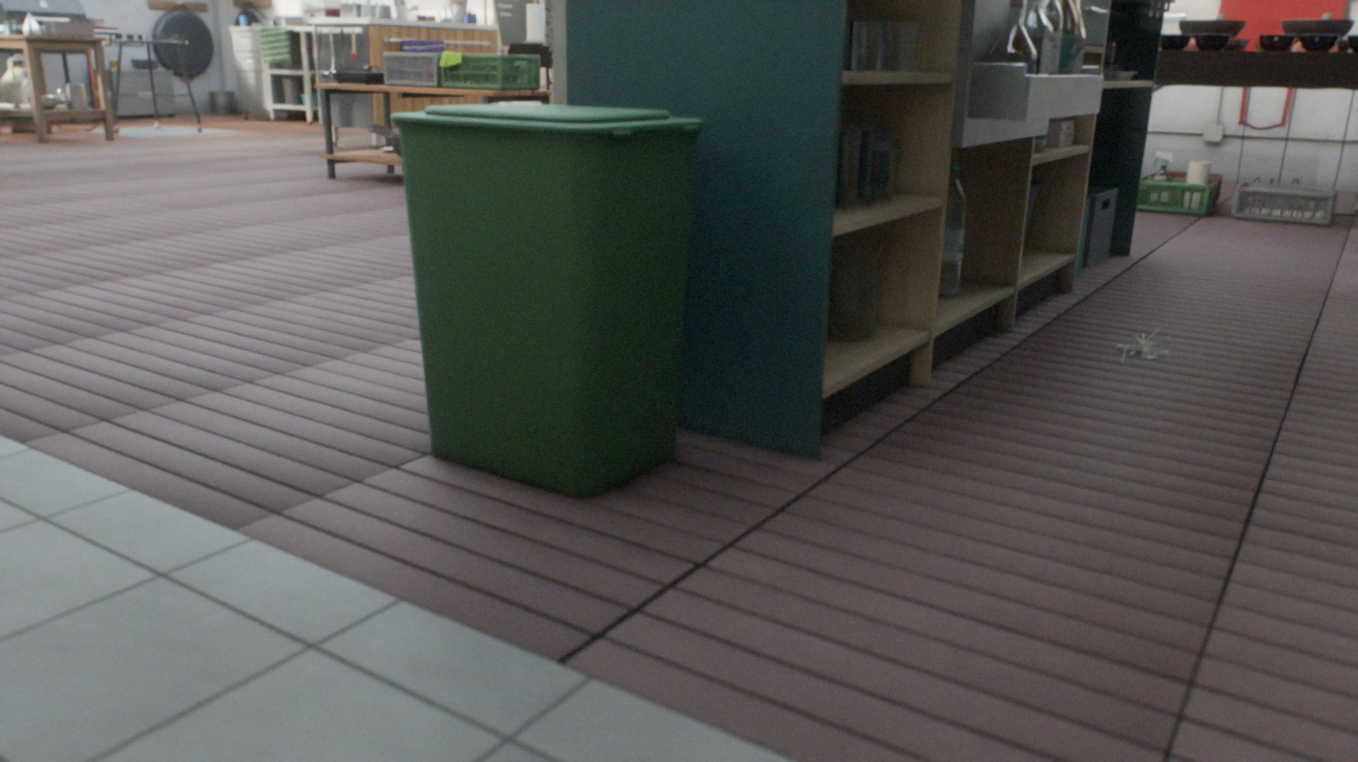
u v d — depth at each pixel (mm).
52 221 4146
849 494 1667
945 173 2106
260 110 10491
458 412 1724
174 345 2441
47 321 2622
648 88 1821
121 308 2771
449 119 1554
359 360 2343
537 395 1613
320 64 7630
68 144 7523
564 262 1514
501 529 1520
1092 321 2850
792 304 1761
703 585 1366
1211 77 4769
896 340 2127
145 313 2723
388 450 1810
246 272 3259
